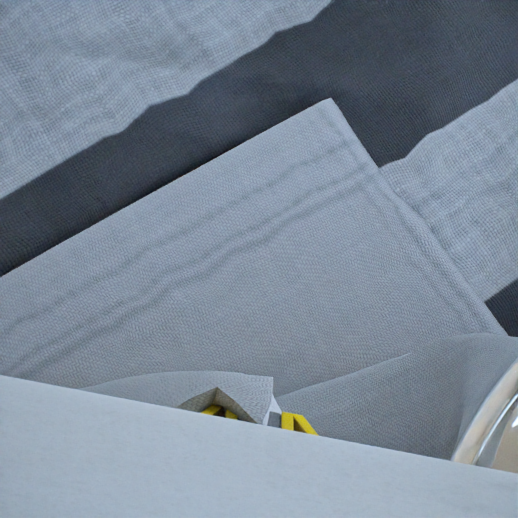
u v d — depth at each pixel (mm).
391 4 320
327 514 110
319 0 316
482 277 313
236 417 203
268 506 109
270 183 303
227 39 310
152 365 291
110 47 303
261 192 302
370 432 290
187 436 119
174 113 304
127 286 292
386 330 303
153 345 291
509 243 316
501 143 320
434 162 315
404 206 308
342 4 317
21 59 299
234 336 296
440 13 322
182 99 305
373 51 317
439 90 319
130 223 295
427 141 316
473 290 309
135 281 293
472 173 317
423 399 296
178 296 294
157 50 306
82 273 291
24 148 295
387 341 303
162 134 303
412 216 308
